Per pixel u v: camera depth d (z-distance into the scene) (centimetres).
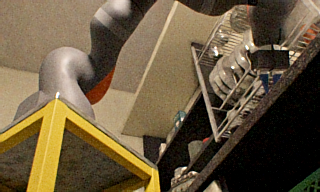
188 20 199.6
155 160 267.7
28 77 289.0
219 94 156.8
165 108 259.3
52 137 54.9
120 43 100.2
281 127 72.4
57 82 89.6
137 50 285.8
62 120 59.4
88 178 83.9
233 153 78.8
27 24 257.9
